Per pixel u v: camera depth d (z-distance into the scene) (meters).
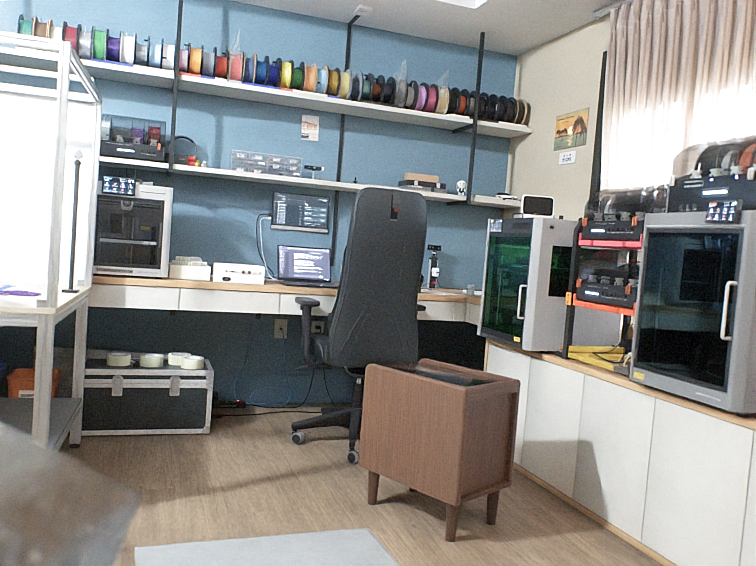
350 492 2.750
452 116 4.087
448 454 2.318
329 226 4.182
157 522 2.328
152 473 2.790
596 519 2.641
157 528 2.281
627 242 2.616
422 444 2.403
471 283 4.540
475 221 4.514
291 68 3.787
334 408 3.584
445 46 4.347
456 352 4.542
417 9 3.796
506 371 3.357
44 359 2.186
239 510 2.483
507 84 4.516
